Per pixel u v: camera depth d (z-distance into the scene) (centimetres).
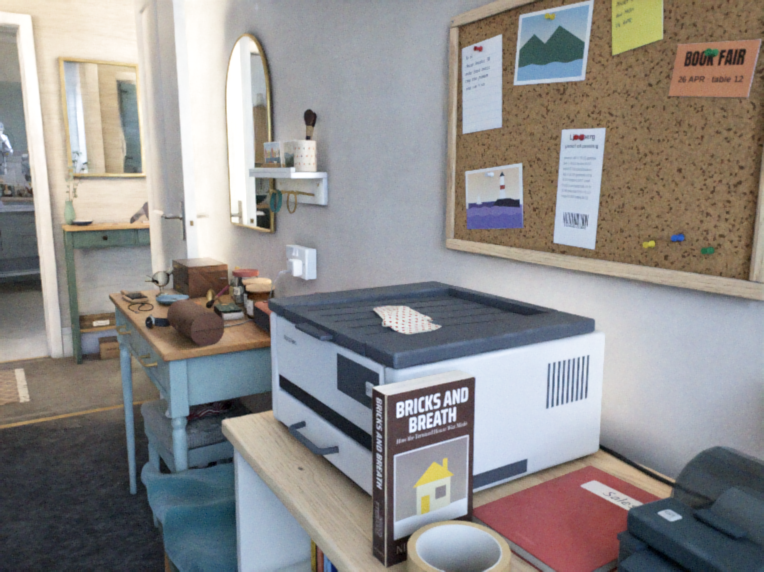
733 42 73.0
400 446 62.4
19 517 225.7
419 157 131.0
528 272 106.3
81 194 412.3
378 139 144.6
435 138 125.7
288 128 188.8
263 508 104.9
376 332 78.4
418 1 126.8
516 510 72.0
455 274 123.8
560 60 94.9
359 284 158.6
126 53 413.7
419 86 128.9
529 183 102.6
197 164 279.3
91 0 399.9
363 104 149.1
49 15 390.0
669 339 84.6
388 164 141.8
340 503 76.0
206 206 272.9
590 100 90.9
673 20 79.2
